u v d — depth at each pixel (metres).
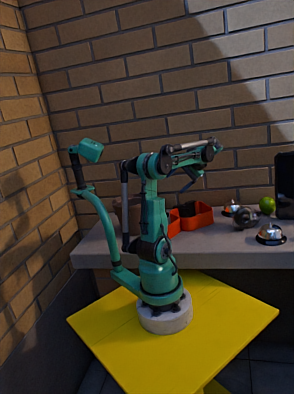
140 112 1.107
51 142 1.215
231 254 0.850
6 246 0.939
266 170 1.072
